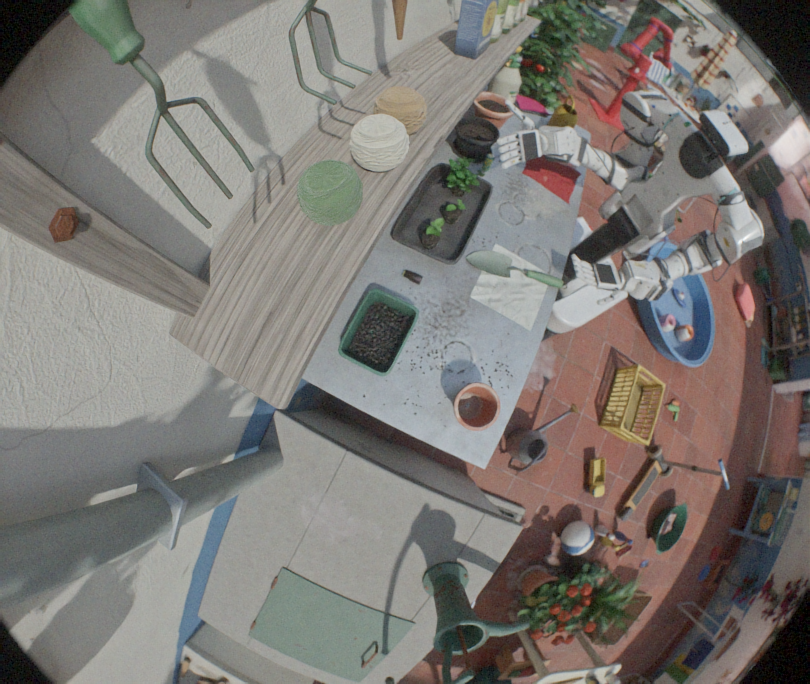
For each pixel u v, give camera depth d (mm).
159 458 377
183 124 181
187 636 634
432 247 777
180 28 87
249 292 318
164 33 79
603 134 1881
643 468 1449
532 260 789
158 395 340
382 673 672
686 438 1464
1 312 74
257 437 789
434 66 387
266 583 743
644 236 677
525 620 560
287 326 311
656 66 1504
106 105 89
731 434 1436
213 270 324
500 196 822
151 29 64
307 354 309
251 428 723
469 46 363
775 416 1407
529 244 796
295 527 779
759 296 1645
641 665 1022
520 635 1072
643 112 392
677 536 1224
